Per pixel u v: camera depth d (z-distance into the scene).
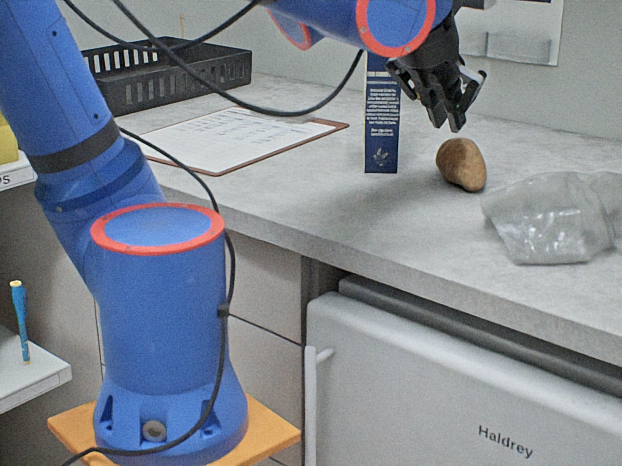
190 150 1.260
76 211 0.827
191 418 0.778
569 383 0.844
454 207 1.055
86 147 0.813
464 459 0.915
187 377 0.768
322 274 1.063
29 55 0.762
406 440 0.963
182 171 1.184
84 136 0.810
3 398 1.318
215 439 0.790
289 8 0.731
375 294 1.019
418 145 1.294
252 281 1.112
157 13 1.866
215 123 1.395
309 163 1.215
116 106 1.439
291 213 1.037
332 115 1.455
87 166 0.820
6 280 1.564
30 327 1.556
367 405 0.988
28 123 0.793
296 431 0.838
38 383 1.361
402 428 0.962
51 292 1.467
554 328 0.806
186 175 1.169
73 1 1.702
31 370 1.386
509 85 1.414
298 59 1.698
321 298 1.014
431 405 0.923
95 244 0.742
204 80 0.639
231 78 1.699
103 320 0.770
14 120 0.798
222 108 1.501
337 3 0.733
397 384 0.947
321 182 1.141
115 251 0.723
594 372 0.857
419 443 0.951
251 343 1.150
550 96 1.372
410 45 0.769
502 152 1.261
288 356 1.108
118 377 0.777
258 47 1.760
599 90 1.317
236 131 1.352
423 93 1.037
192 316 0.750
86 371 1.467
